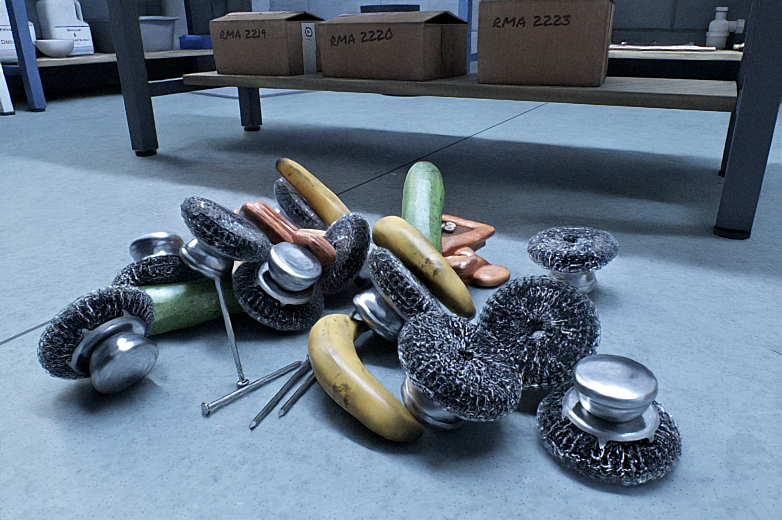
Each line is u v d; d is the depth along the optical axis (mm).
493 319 424
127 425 393
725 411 398
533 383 404
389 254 469
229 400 419
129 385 428
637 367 355
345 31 1063
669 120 1580
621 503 323
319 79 1092
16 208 881
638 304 552
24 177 1069
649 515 315
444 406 343
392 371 451
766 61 637
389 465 355
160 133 1494
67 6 2294
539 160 1136
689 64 2293
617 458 337
